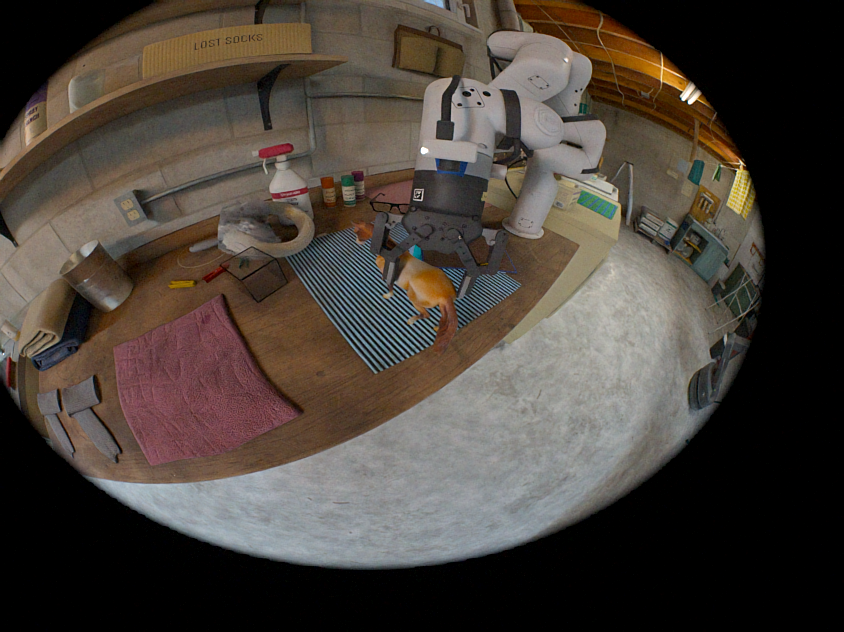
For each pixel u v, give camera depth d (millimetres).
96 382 180
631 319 1030
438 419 779
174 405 200
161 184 425
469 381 933
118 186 343
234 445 167
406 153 821
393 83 557
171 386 227
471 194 190
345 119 593
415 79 574
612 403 578
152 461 93
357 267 455
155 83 147
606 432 426
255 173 573
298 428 206
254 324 346
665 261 1537
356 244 520
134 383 211
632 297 1200
